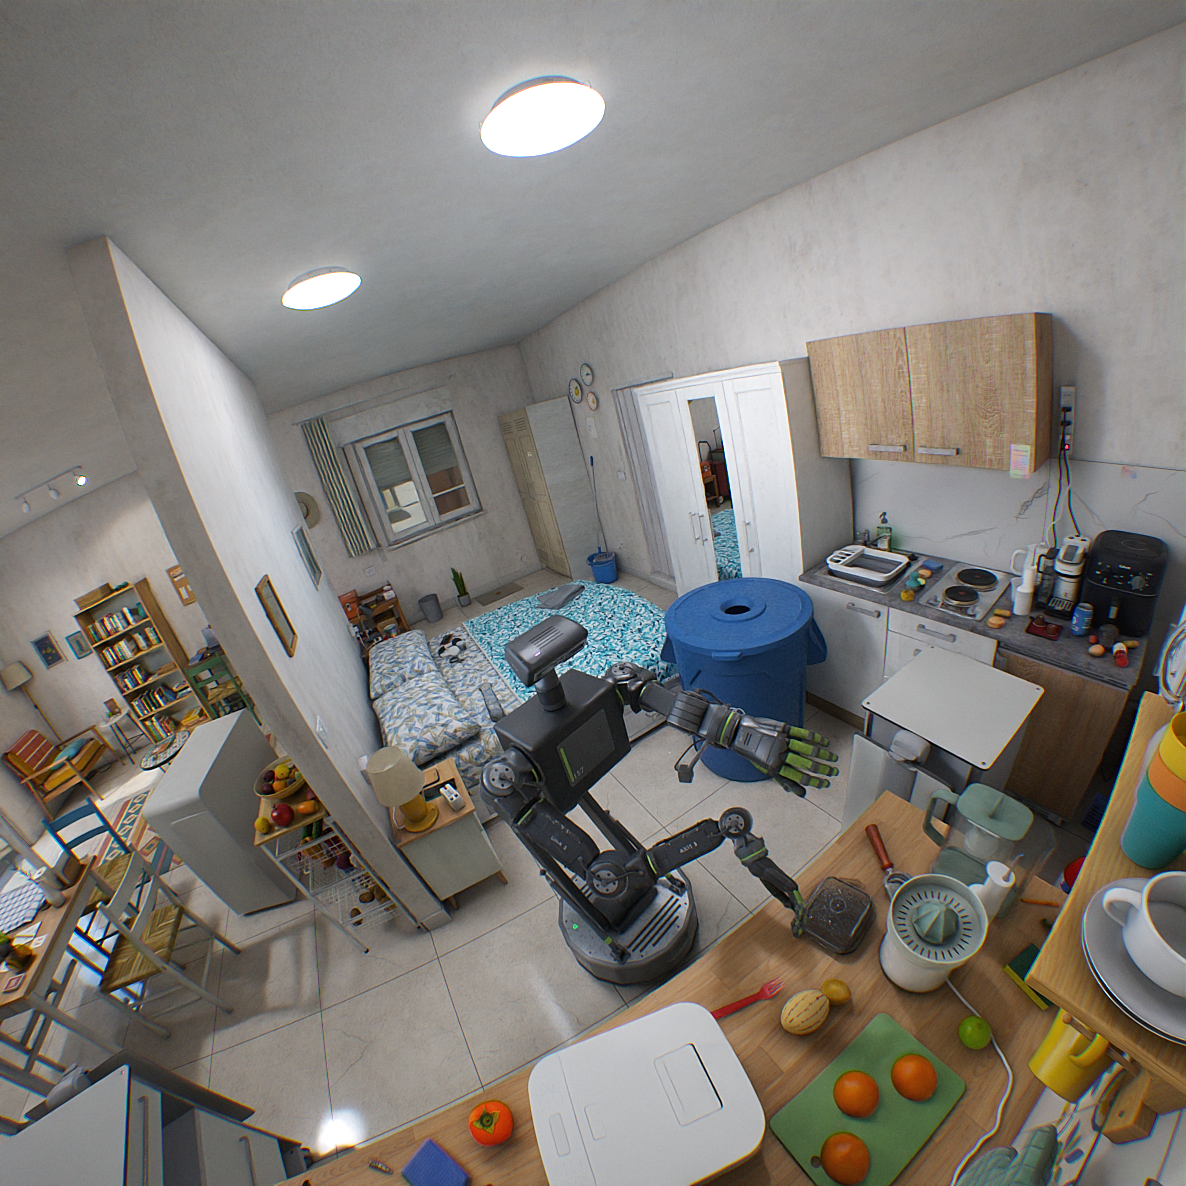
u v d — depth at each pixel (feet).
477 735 7.450
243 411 7.020
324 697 5.743
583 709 3.567
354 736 6.460
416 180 3.804
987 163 3.410
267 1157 2.556
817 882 2.869
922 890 2.114
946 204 4.078
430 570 17.606
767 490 7.404
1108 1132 0.624
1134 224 2.546
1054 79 2.400
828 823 5.963
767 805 6.626
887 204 4.708
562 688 3.618
